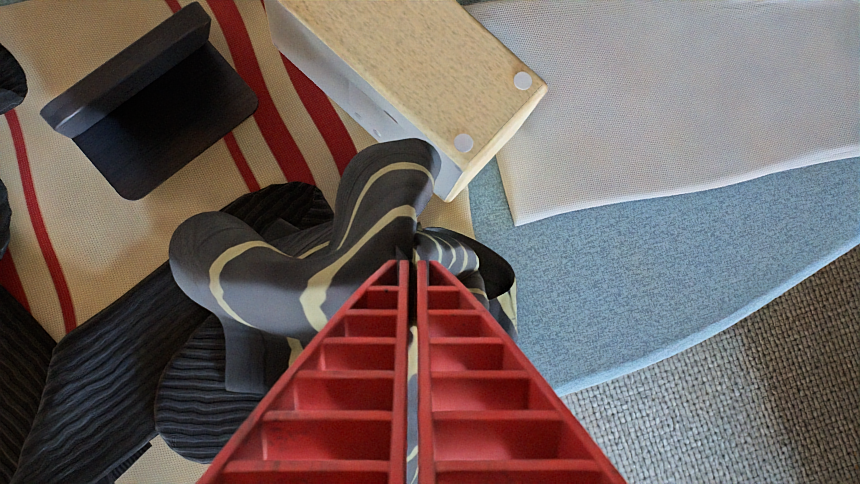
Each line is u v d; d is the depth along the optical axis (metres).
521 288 0.443
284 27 0.400
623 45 0.477
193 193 0.426
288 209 0.427
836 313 1.399
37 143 0.418
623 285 0.451
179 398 0.397
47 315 0.404
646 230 0.459
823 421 1.359
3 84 0.417
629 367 0.445
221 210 0.420
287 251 0.361
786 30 0.495
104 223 0.416
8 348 0.393
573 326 0.443
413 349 0.183
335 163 0.440
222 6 0.446
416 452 0.279
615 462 1.296
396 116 0.380
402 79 0.372
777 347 1.372
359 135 0.445
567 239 0.452
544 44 0.470
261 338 0.400
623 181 0.460
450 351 0.135
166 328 0.406
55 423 0.377
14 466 0.385
